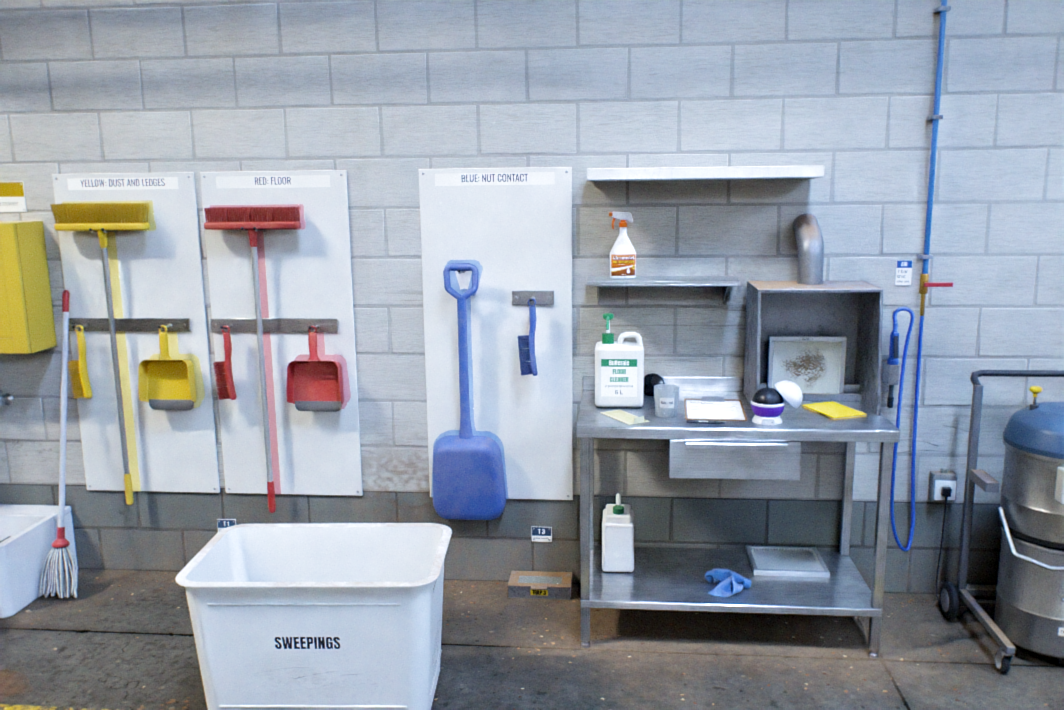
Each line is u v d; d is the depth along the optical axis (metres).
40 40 3.849
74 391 4.044
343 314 3.943
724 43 3.596
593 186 3.749
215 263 3.953
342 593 2.703
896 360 3.643
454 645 3.562
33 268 3.936
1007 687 3.221
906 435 3.824
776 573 3.679
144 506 4.221
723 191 3.704
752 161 3.671
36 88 3.891
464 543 4.106
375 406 4.021
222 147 3.864
